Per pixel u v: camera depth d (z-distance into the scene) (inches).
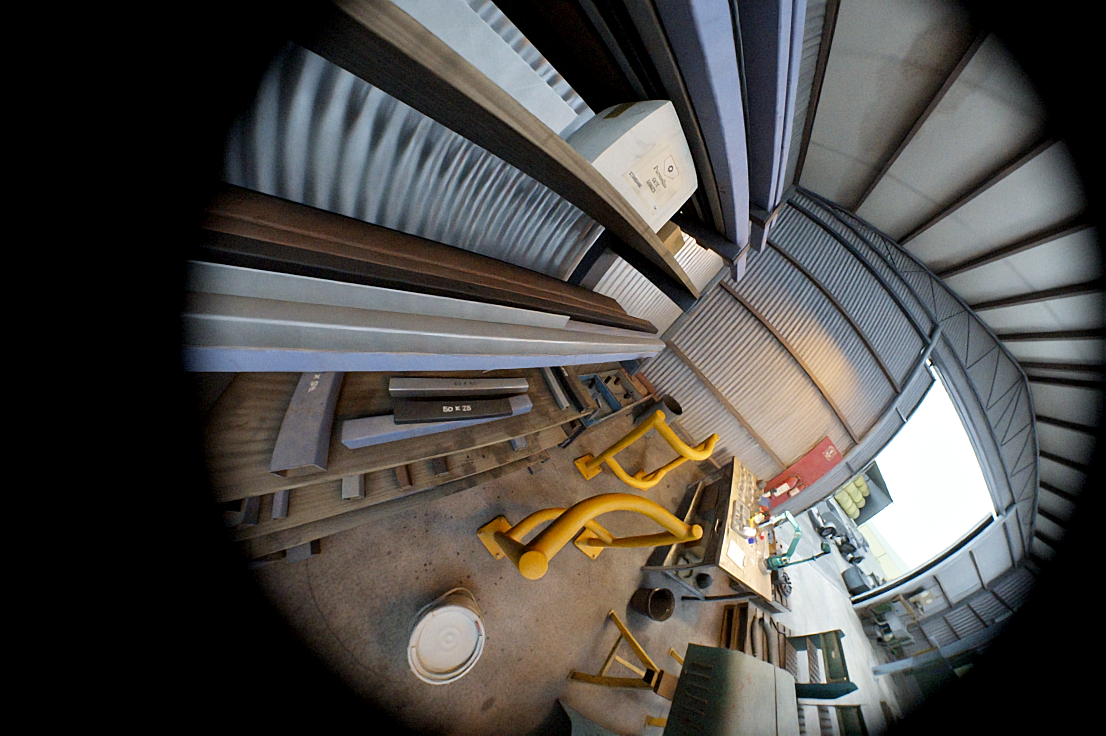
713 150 8.24
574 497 43.04
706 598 16.32
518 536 16.08
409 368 4.05
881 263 45.96
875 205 34.87
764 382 87.26
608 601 14.60
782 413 79.55
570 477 49.17
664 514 21.24
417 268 5.03
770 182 13.30
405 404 6.20
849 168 32.36
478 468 15.97
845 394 59.80
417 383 8.78
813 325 74.62
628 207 7.33
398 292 2.98
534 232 24.86
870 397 49.51
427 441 7.27
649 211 12.26
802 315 78.44
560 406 25.14
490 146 5.05
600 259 30.35
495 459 19.56
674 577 22.72
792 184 70.28
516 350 9.85
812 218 69.34
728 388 96.24
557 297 17.37
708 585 19.78
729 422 93.74
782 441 76.60
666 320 98.41
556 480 44.64
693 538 17.93
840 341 64.79
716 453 94.32
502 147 4.40
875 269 47.42
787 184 67.55
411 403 6.77
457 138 6.05
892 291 41.08
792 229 79.24
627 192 9.62
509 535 15.06
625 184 8.98
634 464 73.50
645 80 4.11
